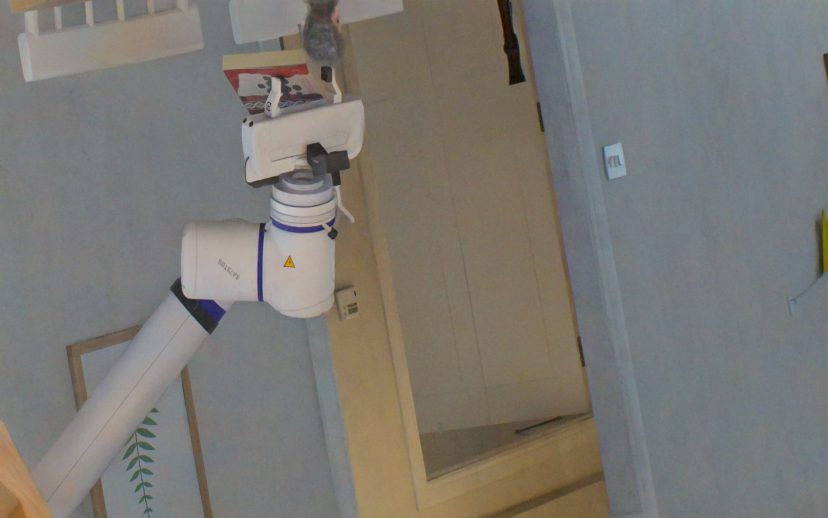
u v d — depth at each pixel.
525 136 9.268
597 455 9.019
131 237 5.715
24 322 5.476
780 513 7.203
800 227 7.469
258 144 3.447
